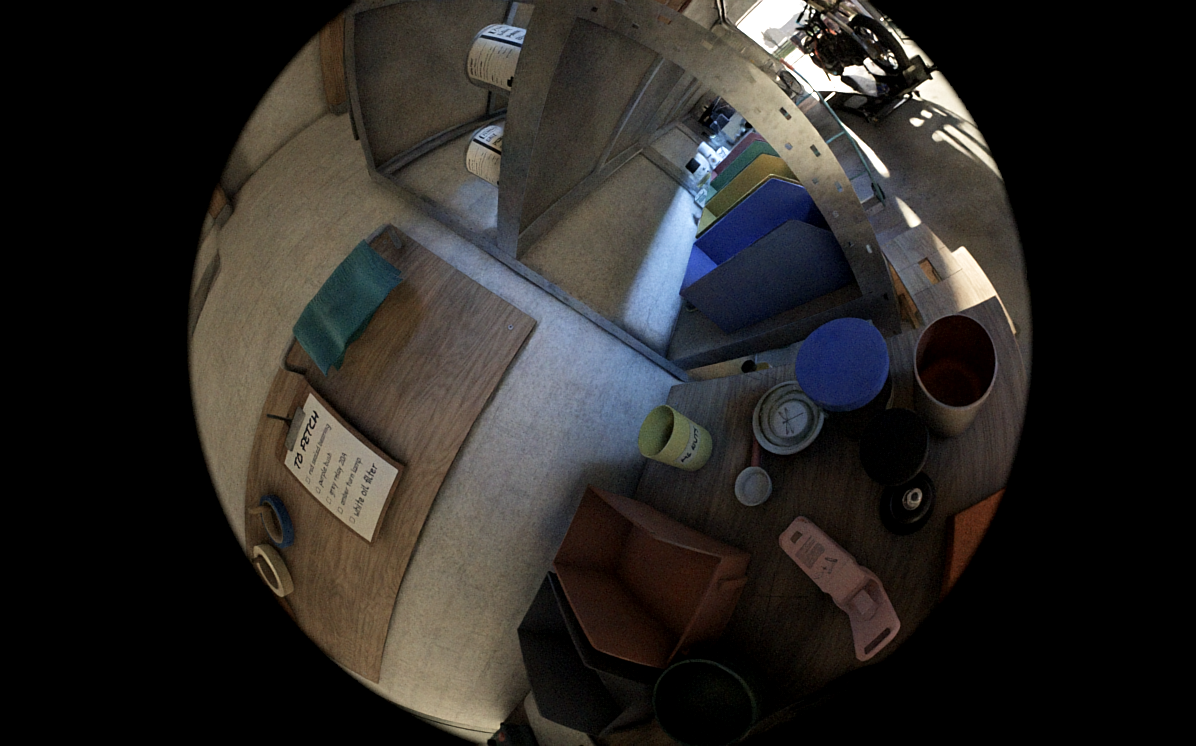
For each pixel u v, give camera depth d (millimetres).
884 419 91
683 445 290
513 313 395
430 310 327
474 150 260
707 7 1247
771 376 294
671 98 598
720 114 1100
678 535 197
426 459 264
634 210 669
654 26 73
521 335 391
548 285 427
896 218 618
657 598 202
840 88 803
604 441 422
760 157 333
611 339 495
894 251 391
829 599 68
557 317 452
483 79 153
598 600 197
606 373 466
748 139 505
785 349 624
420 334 310
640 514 252
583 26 113
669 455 288
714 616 124
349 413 219
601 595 212
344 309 197
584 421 417
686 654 91
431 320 324
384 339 277
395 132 278
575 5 64
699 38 73
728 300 311
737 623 113
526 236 455
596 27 124
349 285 212
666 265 654
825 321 227
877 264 135
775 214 292
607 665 96
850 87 664
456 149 442
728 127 1112
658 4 56
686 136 1245
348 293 206
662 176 837
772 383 286
